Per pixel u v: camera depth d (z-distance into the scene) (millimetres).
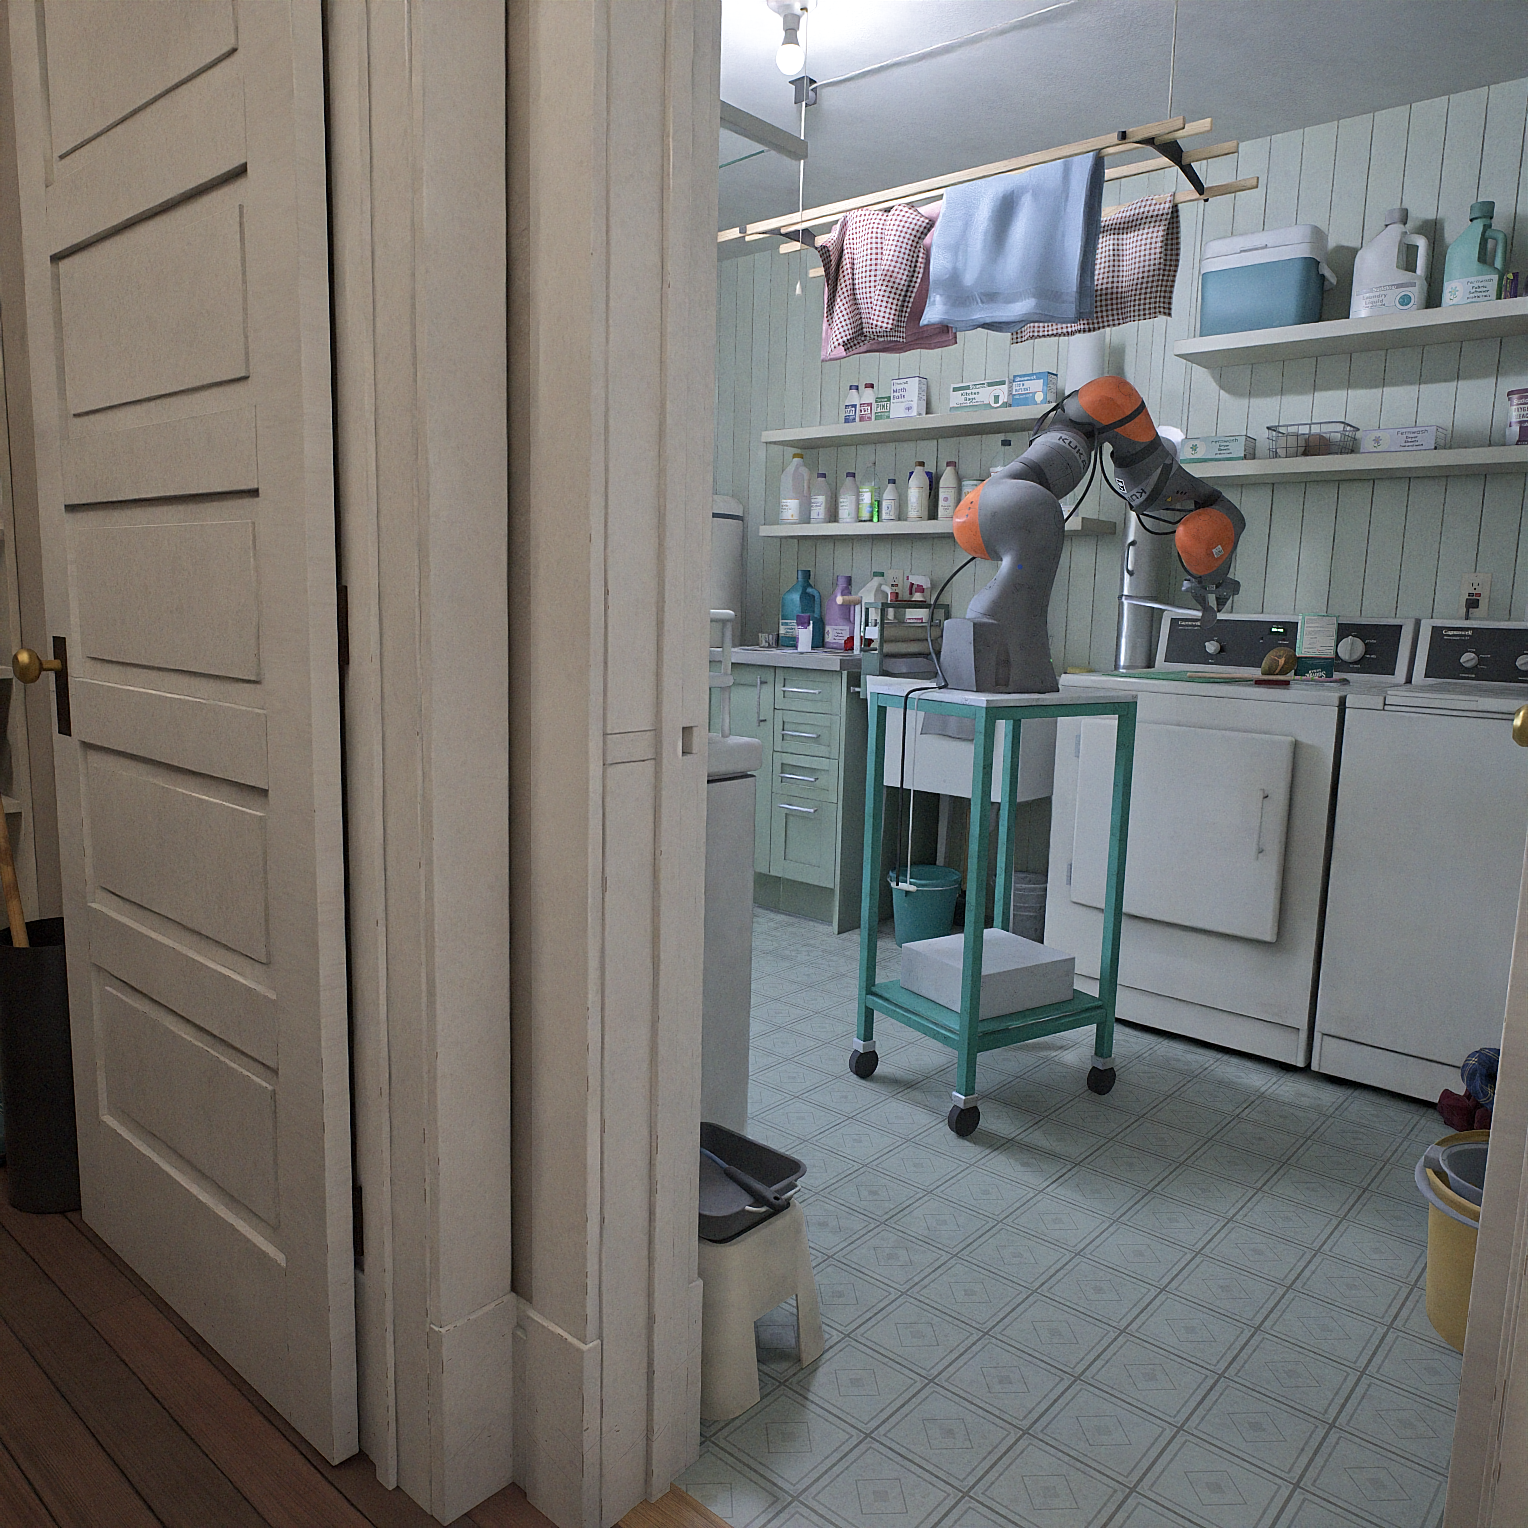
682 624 1288
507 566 1324
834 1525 1400
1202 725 2842
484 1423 1408
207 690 1524
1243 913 2784
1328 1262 1995
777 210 4058
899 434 4028
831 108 3202
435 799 1265
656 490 1253
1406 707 2546
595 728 1234
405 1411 1413
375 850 1319
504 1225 1406
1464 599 3093
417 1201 1350
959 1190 2206
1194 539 2695
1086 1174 2281
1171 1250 2019
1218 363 3400
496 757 1319
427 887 1285
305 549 1301
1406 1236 2085
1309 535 3335
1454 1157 1830
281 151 1258
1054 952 2640
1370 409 3203
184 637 1542
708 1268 1584
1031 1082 2713
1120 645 3584
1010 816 2847
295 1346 1501
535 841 1306
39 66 1679
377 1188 1385
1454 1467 891
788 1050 2866
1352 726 2620
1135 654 3557
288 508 1317
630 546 1234
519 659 1327
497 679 1308
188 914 1614
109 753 1767
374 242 1231
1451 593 3115
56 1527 1367
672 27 1183
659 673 1280
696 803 1355
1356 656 3134
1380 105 3091
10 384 2332
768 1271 1635
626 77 1160
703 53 1232
